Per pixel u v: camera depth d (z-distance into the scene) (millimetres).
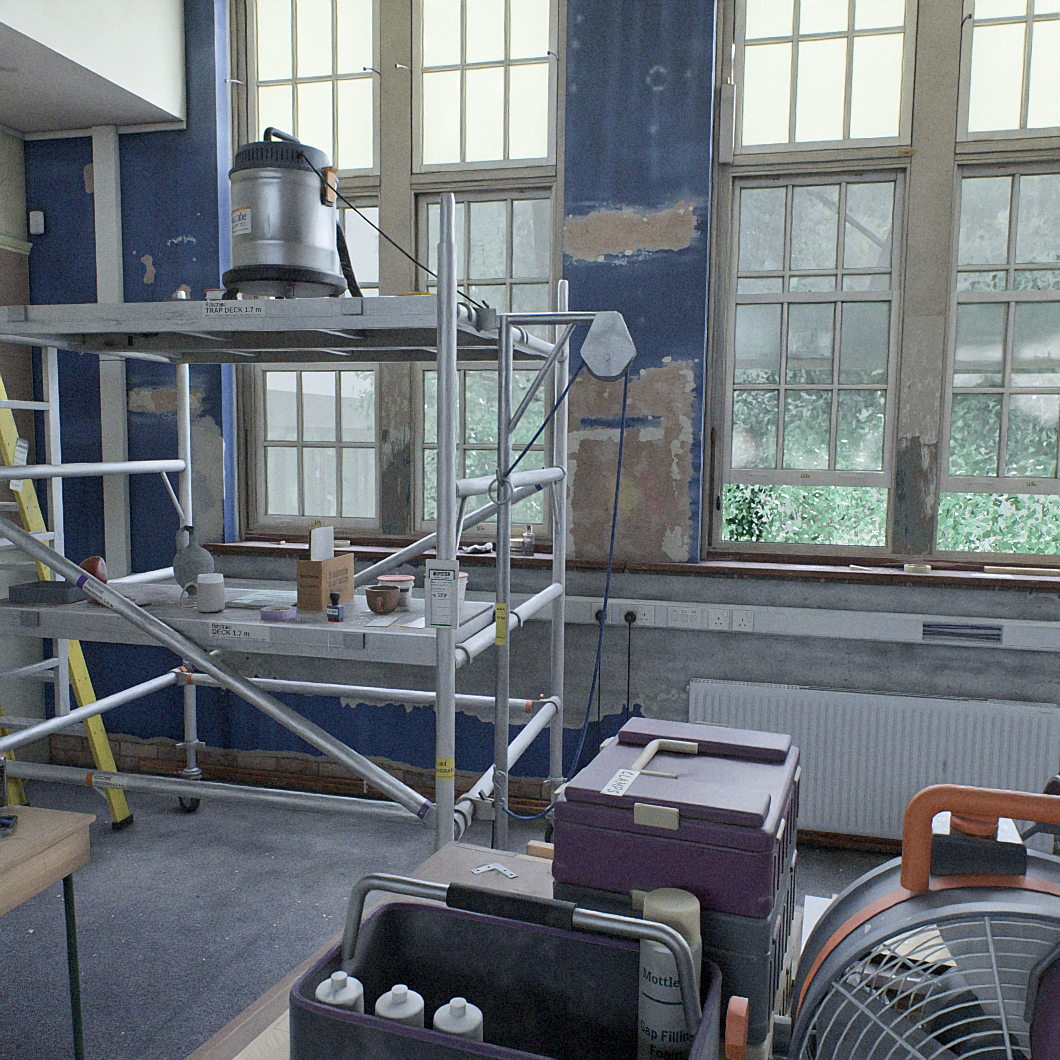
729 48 4155
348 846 4172
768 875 1092
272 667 4808
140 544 4926
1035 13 3889
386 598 3045
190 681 4308
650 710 4359
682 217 4124
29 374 4952
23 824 2515
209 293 3212
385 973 1209
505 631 2776
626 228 4185
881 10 4025
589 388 4290
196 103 4622
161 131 4681
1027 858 822
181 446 4336
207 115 4614
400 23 4496
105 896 3696
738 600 4217
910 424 4118
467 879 1769
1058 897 760
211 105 4605
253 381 4855
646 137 4129
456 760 4613
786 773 1277
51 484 3558
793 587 4155
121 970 3189
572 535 4371
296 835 4280
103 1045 2798
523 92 4419
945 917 737
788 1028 840
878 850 4178
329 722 4759
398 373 4659
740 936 1104
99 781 3043
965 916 733
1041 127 3922
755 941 1099
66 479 4998
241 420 4873
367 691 4105
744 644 4229
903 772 4008
